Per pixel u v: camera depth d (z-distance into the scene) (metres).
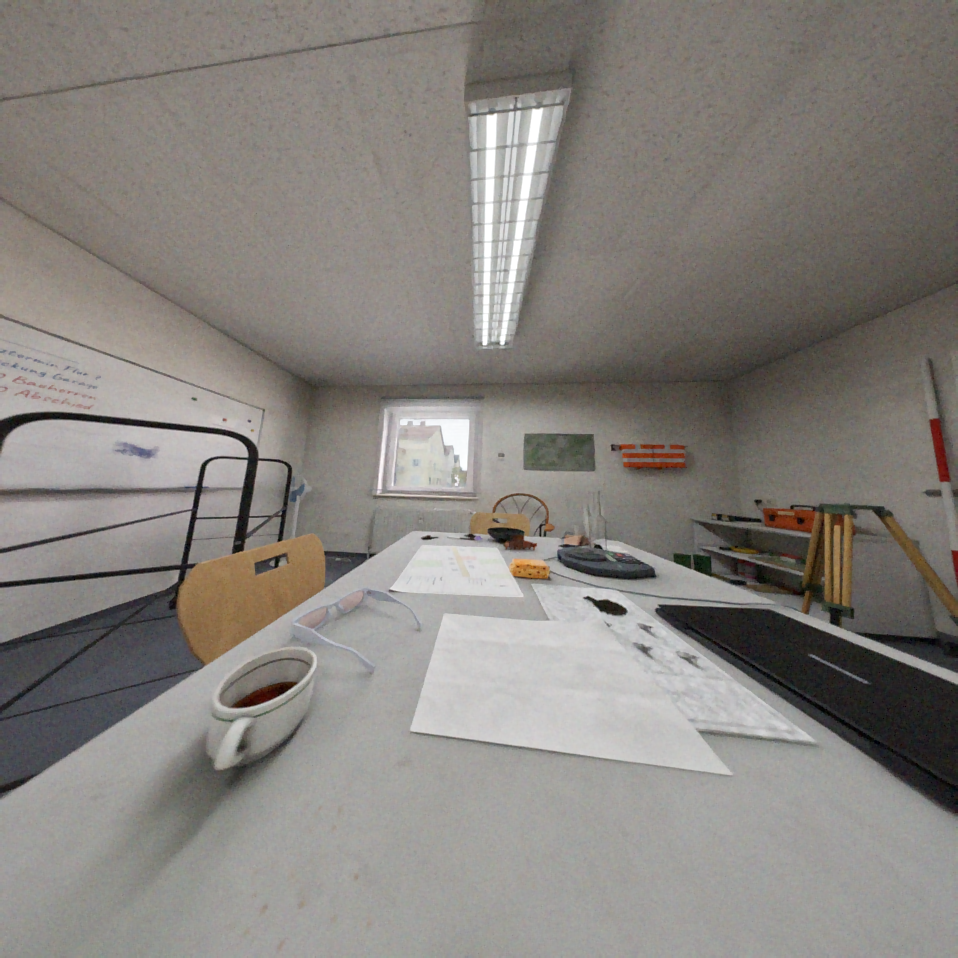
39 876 0.140
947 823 0.174
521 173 0.843
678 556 2.011
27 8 0.599
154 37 0.633
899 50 0.621
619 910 0.134
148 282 1.428
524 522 1.597
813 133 0.767
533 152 0.798
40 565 1.142
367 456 2.727
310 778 0.190
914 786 0.196
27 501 1.103
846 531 1.094
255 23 0.610
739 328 1.677
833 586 1.074
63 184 0.959
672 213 0.999
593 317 1.612
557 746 0.218
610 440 2.492
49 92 0.729
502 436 2.609
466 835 0.161
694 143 0.797
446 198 0.969
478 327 1.676
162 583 1.588
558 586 0.572
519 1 0.573
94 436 1.277
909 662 0.345
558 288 1.388
